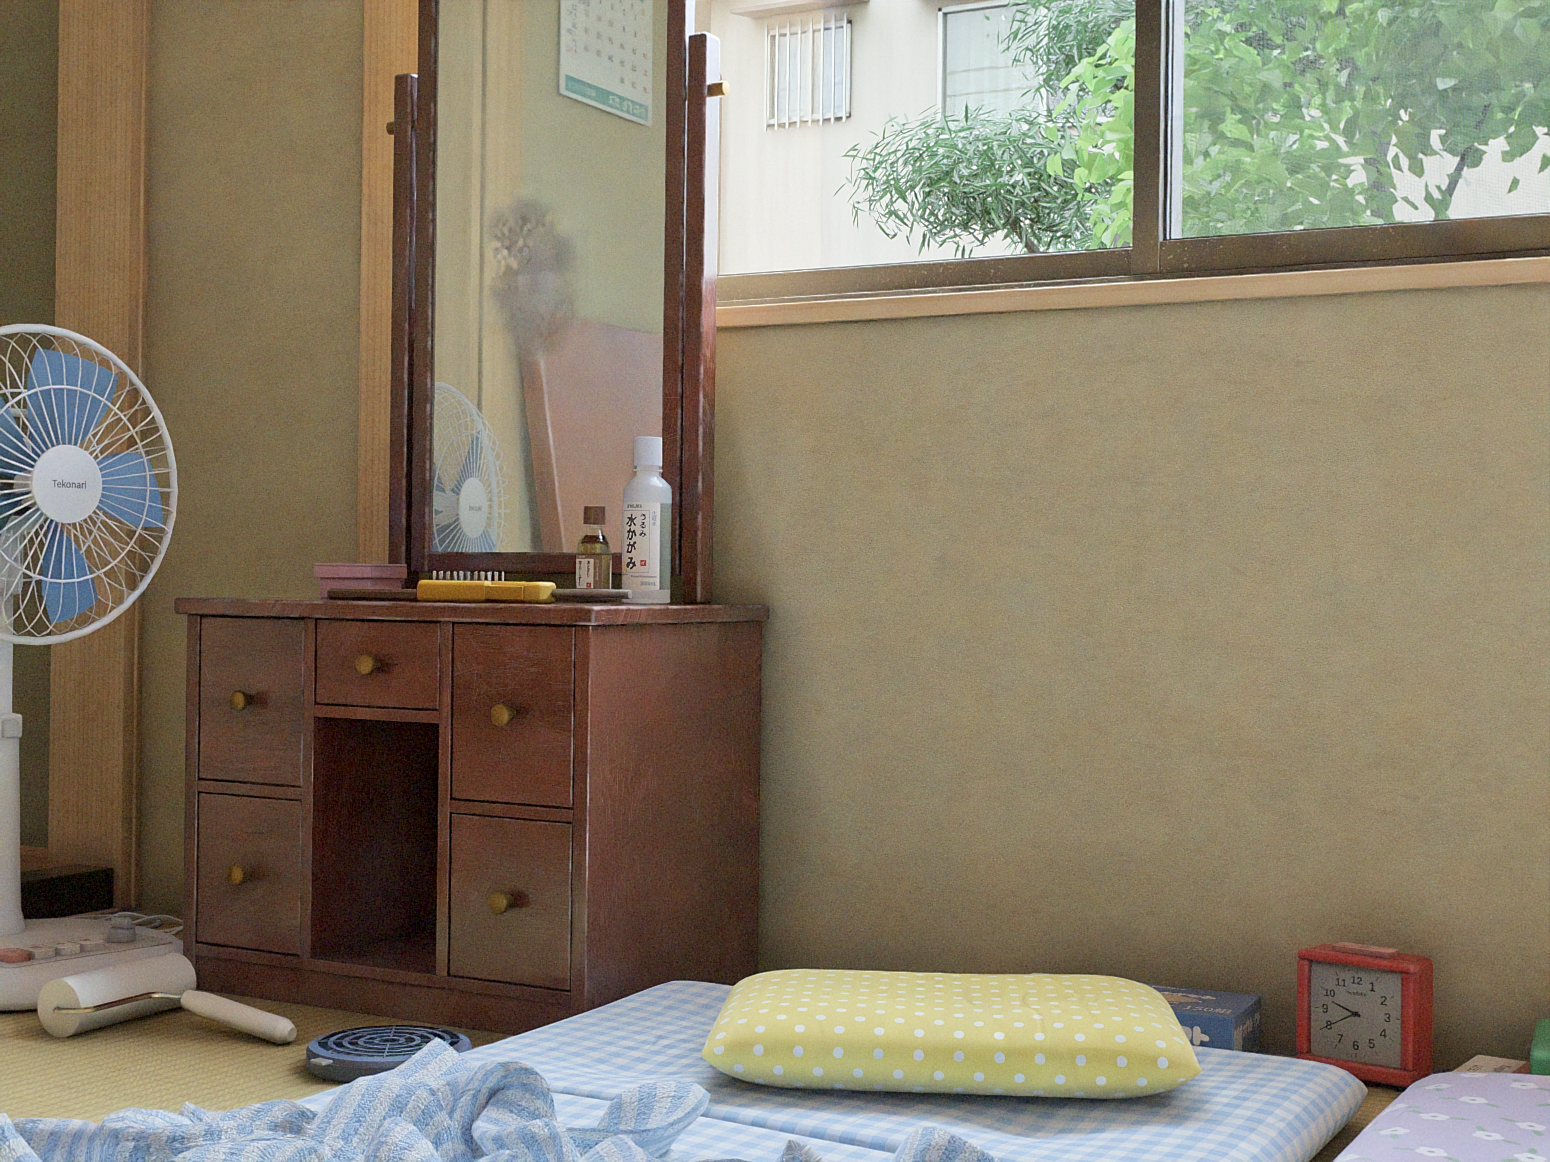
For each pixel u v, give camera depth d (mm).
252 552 2611
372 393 2503
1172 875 2026
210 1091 1755
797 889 2228
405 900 2234
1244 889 1991
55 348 2743
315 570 2293
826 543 2214
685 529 2211
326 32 2558
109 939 2203
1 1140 1103
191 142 2667
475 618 1989
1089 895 2068
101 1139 1155
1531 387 1867
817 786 2218
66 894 2610
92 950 2153
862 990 1640
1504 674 1876
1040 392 2097
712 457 2224
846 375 2204
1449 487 1901
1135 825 2045
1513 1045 1870
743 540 2264
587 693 1937
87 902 2641
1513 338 1875
